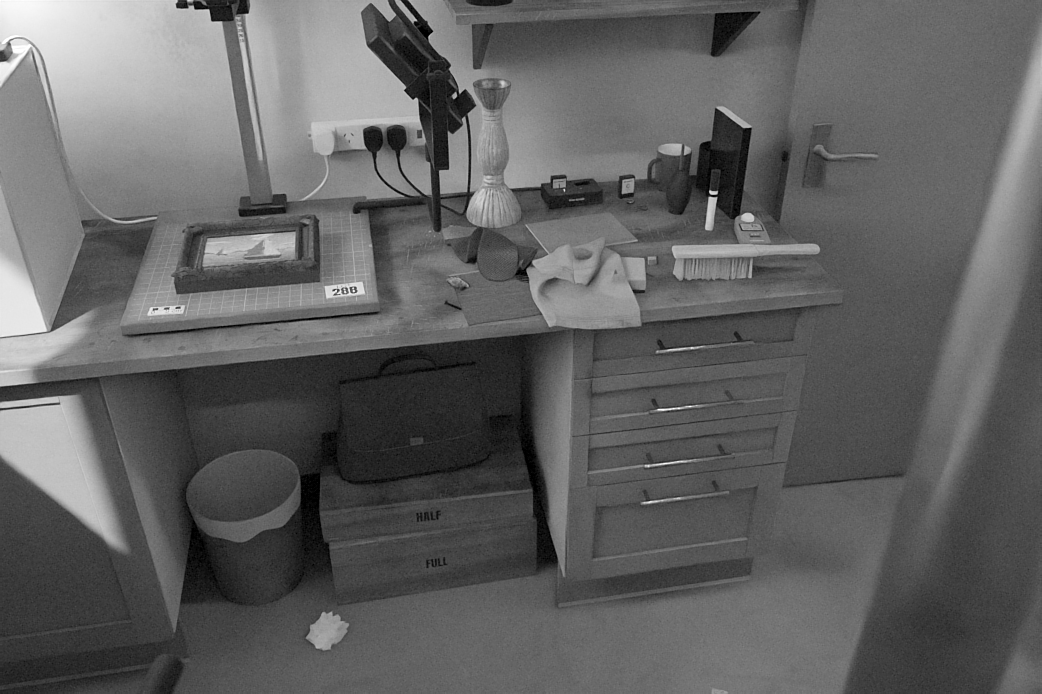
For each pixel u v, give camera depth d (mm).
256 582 2214
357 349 1641
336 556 2176
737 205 2025
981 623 422
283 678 2087
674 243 1941
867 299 2318
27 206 1612
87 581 1874
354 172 2103
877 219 2197
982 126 2107
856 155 2025
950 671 443
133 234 1978
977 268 365
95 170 1993
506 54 2026
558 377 1971
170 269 1778
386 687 2066
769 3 1824
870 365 2435
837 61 1972
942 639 435
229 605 2267
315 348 1624
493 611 2251
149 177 2023
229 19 1637
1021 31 1999
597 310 1698
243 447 2446
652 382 1864
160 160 2008
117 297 1747
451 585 2307
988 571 407
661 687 2066
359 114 2036
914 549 429
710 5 1804
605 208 2092
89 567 1856
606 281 1758
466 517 2196
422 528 2195
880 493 2612
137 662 2098
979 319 366
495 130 1925
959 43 1992
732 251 1769
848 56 1969
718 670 2105
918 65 2004
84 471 1724
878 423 2550
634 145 2197
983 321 364
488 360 2445
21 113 1647
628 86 2116
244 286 1711
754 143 2253
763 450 2028
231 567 2181
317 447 2491
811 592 2302
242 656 2138
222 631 2199
